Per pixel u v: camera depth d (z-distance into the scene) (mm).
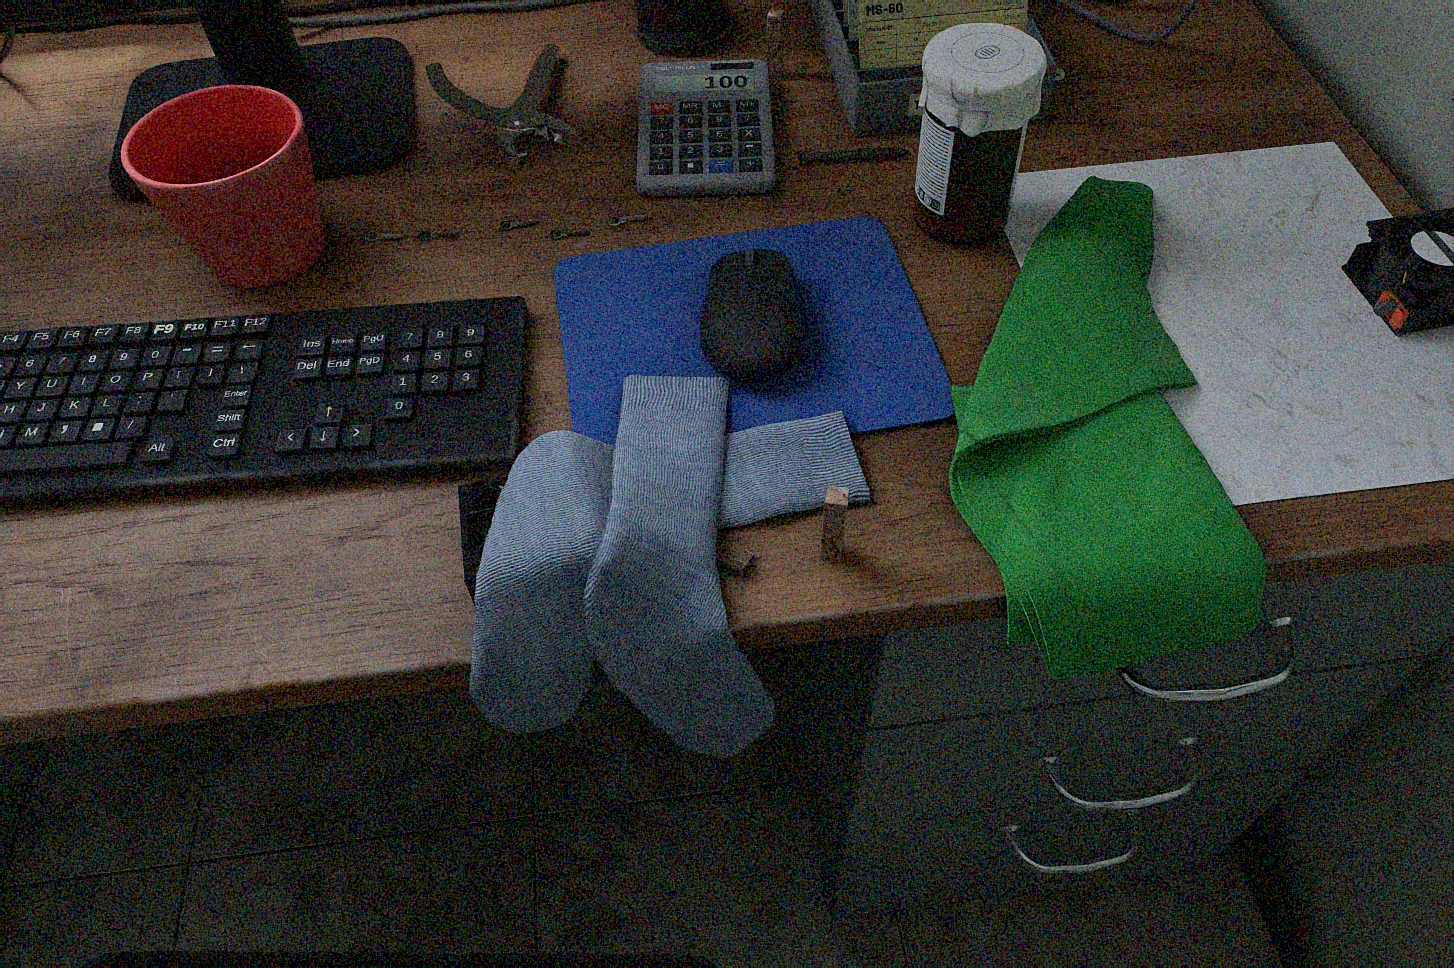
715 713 607
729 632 547
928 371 652
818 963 1152
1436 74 780
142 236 752
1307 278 698
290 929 1186
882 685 674
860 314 683
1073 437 612
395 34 905
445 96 824
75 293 718
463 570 576
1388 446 612
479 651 535
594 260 720
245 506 606
